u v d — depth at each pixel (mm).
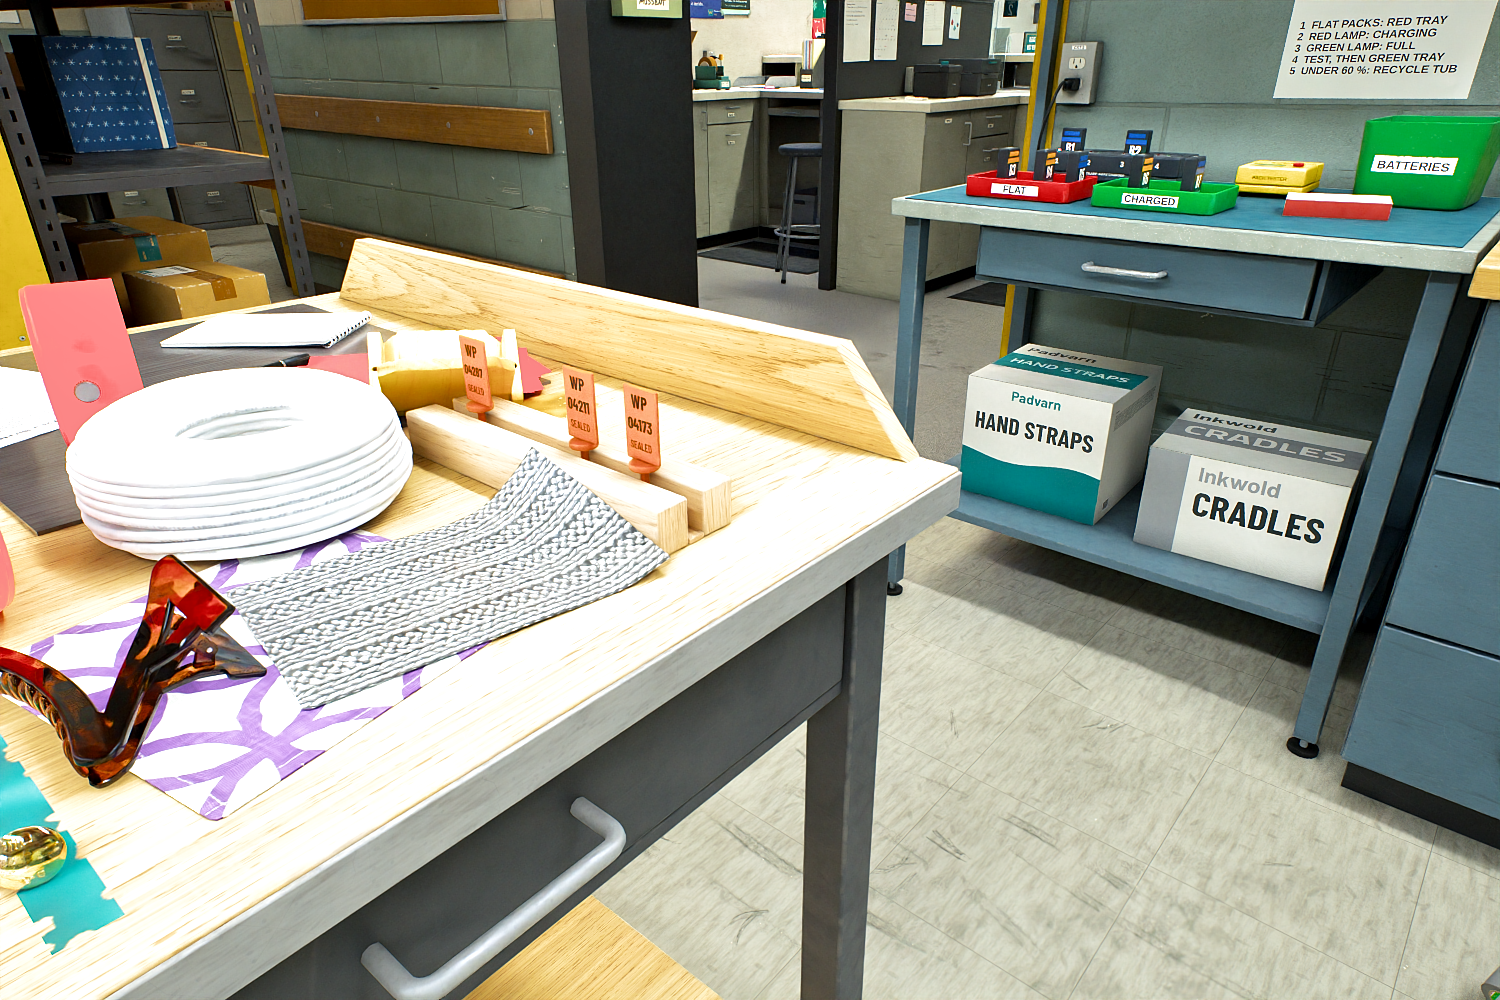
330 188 4271
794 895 1383
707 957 1290
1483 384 1236
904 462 633
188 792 353
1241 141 1913
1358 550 1493
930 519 607
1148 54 1970
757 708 582
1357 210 1488
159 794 353
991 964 1280
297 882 318
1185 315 2084
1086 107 2079
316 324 924
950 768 1625
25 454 644
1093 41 2029
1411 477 1866
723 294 4852
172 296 2126
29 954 293
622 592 481
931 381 3545
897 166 4460
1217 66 1899
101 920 303
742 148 5923
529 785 388
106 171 1899
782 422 692
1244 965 1282
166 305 2159
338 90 3970
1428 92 1708
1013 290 2316
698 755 547
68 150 2234
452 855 420
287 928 319
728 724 562
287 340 872
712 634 458
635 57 3307
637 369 778
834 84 4506
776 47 6607
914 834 1489
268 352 863
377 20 3613
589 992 995
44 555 521
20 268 1774
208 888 314
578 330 811
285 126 4291
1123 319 2172
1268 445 1776
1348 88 1777
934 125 4368
